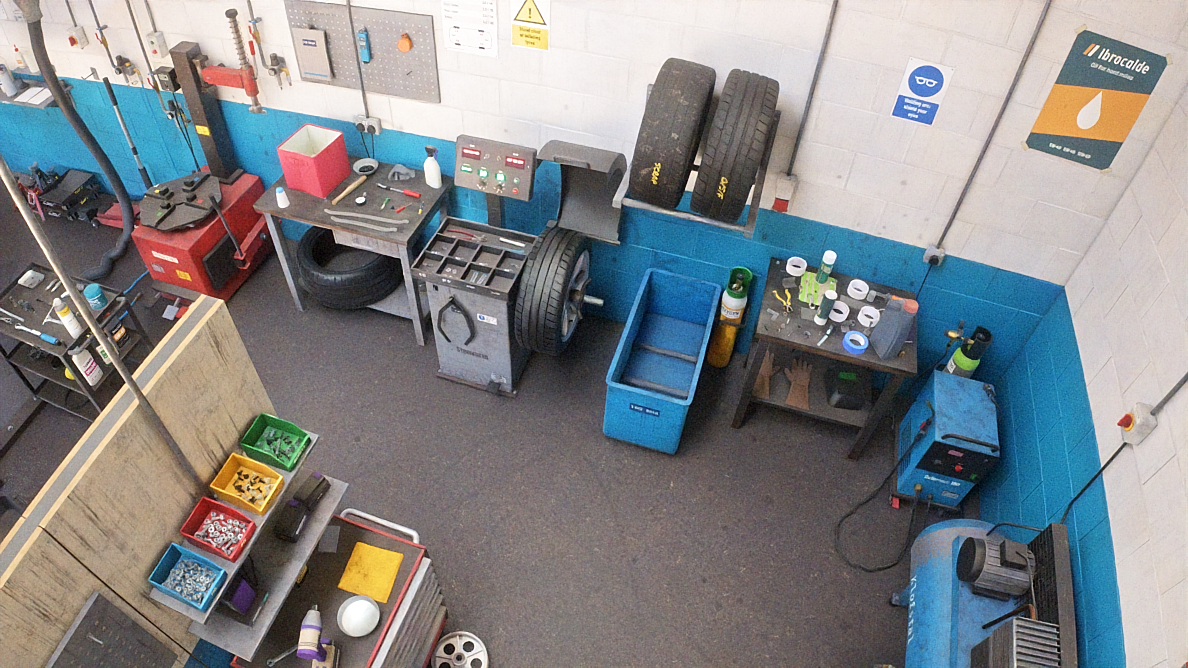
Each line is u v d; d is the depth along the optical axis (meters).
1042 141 2.886
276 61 3.805
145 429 1.674
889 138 3.142
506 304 3.605
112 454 1.574
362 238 3.837
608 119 3.546
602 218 3.905
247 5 3.576
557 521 3.647
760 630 3.287
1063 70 2.637
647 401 3.569
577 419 4.081
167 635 1.919
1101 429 2.699
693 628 3.289
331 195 3.946
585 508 3.703
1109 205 2.972
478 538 3.563
